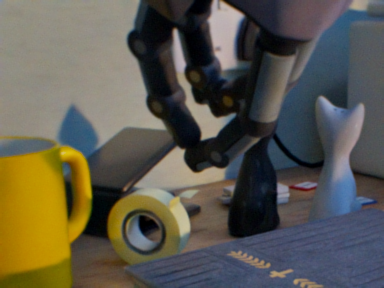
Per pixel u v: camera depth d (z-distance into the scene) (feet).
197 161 1.255
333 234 1.424
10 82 1.915
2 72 1.894
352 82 2.488
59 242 1.400
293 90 2.638
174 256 1.297
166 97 1.200
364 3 2.785
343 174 1.711
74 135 2.080
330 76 2.754
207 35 1.250
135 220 1.628
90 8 2.019
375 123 2.451
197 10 1.199
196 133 1.243
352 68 2.473
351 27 2.434
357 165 2.560
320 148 2.816
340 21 2.718
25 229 1.322
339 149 1.682
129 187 1.789
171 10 0.828
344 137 1.660
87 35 2.032
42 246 1.358
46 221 1.355
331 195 1.702
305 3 0.951
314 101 2.728
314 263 1.257
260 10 0.963
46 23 1.943
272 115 1.115
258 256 1.294
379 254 1.305
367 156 2.514
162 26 1.103
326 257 1.288
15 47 1.901
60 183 1.389
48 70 1.979
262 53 1.027
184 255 1.304
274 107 1.102
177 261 1.270
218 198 2.108
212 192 2.317
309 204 2.164
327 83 2.753
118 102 2.153
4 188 1.278
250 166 1.803
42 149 1.474
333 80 2.771
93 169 1.873
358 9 2.770
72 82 2.036
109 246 1.775
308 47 1.139
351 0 1.045
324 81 2.739
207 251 1.324
